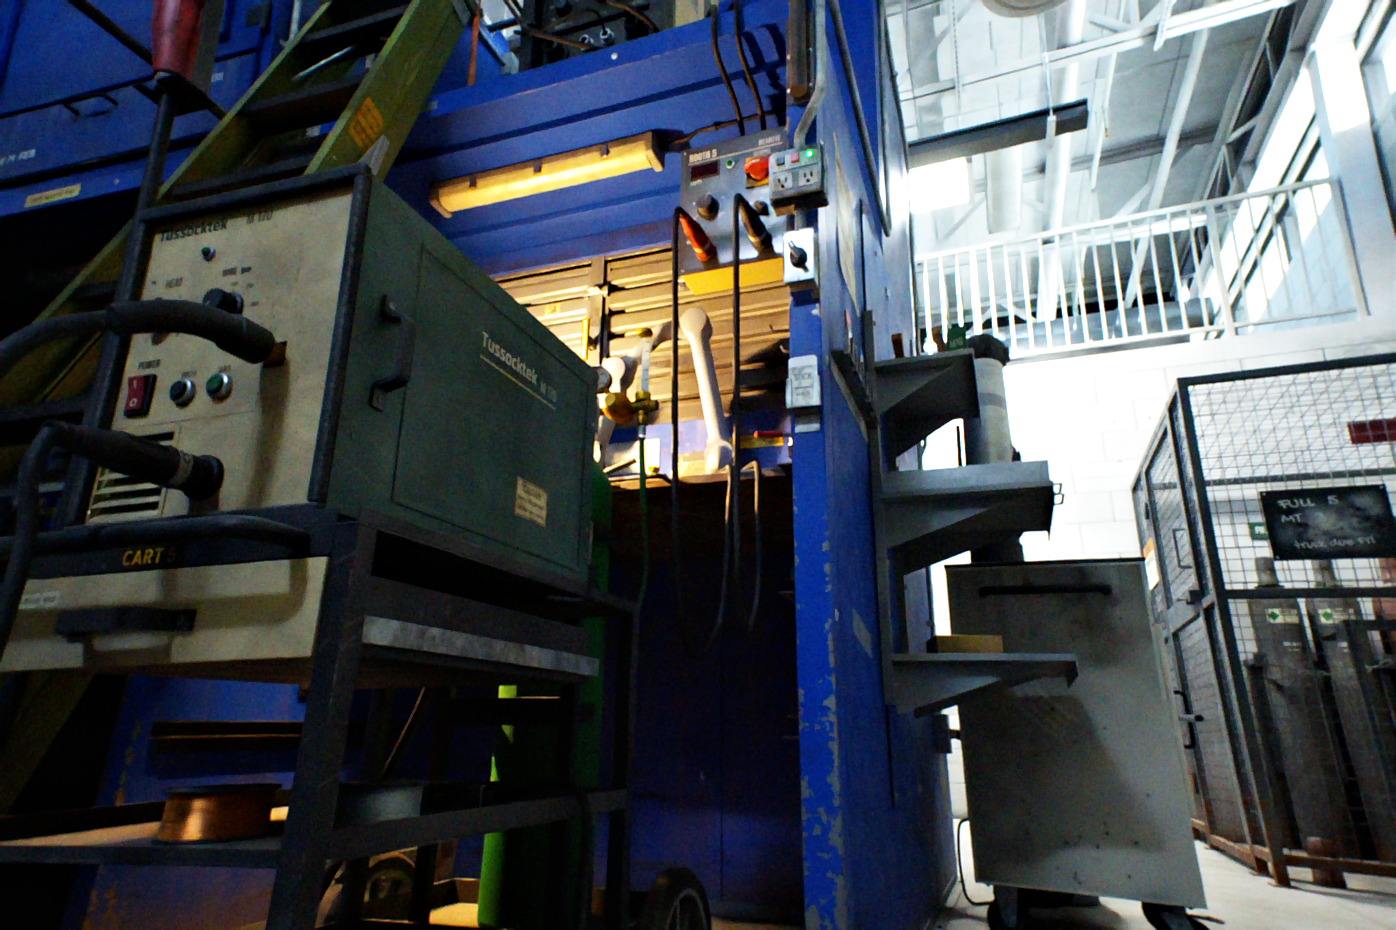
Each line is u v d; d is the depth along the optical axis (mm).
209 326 794
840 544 1501
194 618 767
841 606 1453
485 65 3324
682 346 2289
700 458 2131
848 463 1669
